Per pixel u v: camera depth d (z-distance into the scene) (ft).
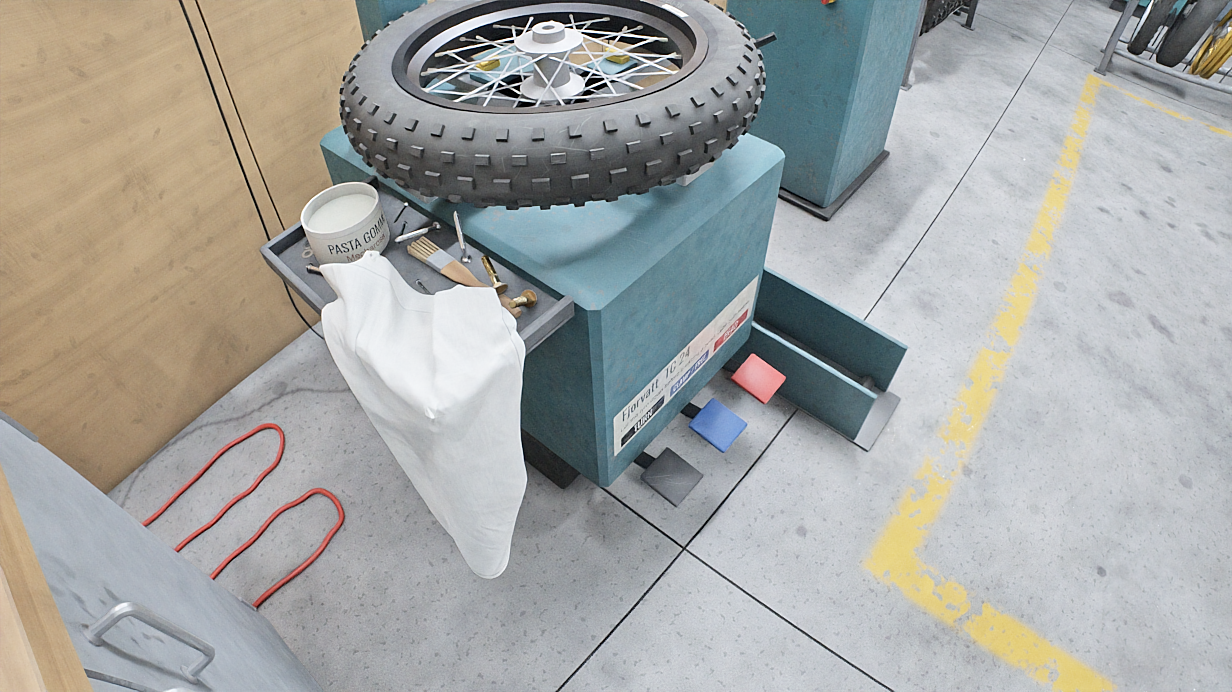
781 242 6.144
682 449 4.681
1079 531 4.133
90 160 3.135
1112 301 5.759
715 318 3.906
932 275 5.899
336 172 3.726
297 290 2.797
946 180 6.973
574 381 3.235
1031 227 6.488
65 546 1.499
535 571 4.079
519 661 3.691
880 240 6.207
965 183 6.961
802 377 4.657
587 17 3.533
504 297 2.757
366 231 2.844
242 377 5.011
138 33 3.002
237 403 4.880
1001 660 3.570
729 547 4.193
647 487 4.483
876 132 6.515
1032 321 5.536
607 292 2.754
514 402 2.566
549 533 4.254
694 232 3.067
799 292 4.967
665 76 7.742
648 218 3.053
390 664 3.632
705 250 3.278
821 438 4.735
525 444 4.366
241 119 3.887
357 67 2.800
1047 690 3.399
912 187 6.835
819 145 5.919
